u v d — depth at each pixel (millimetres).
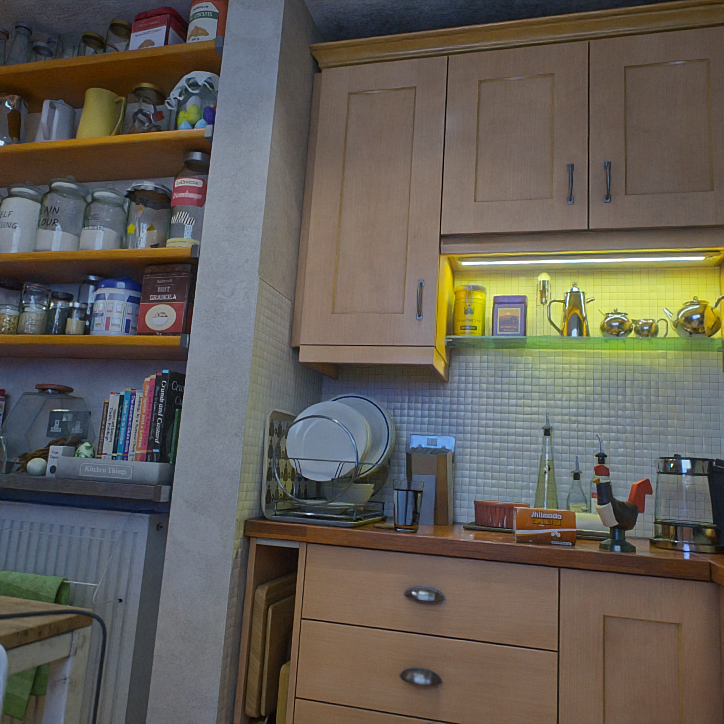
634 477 1868
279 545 1589
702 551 1507
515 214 1763
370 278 1843
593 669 1364
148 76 1985
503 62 1857
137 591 1673
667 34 1749
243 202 1711
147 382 1693
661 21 1761
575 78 1792
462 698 1419
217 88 1873
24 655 619
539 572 1427
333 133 1956
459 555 1461
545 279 1982
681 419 1865
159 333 1740
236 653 1576
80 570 1726
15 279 2061
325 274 1874
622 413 1908
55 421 1976
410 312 1786
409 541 1495
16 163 2020
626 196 1695
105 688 1651
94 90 1980
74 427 1955
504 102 1840
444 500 1862
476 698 1411
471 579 1460
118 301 1791
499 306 1945
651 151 1708
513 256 1943
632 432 1891
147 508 1851
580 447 1920
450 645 1445
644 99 1739
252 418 1636
